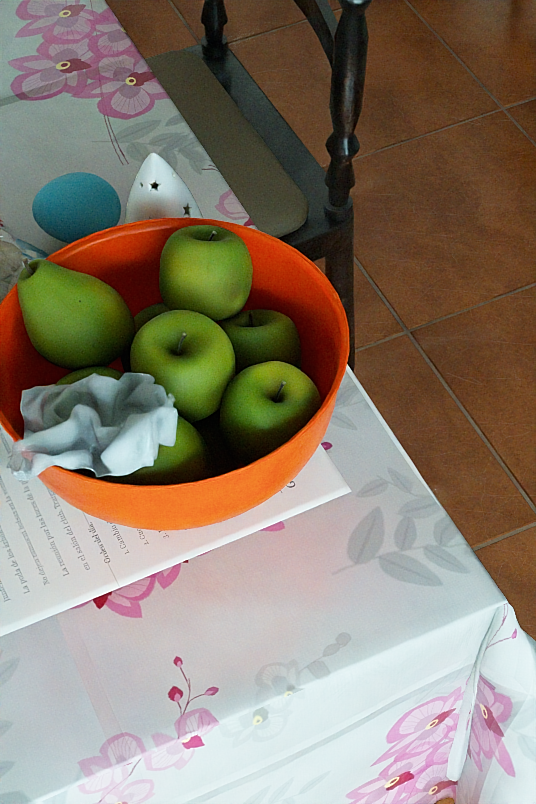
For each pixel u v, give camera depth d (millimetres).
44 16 1471
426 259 2308
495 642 1034
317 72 2620
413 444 2075
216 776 1008
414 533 1051
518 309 2231
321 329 1075
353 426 1120
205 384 999
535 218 2356
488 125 2506
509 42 2649
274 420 985
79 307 1033
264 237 1087
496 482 2026
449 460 2054
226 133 1809
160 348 1006
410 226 2357
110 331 1044
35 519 1076
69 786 939
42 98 1390
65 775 944
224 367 1007
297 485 1085
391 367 2169
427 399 2127
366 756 1099
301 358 1082
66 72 1412
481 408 2111
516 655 1039
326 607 1015
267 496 1003
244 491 977
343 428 1119
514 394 2125
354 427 1119
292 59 2648
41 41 1446
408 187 2416
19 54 1435
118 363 1136
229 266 1052
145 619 1018
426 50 2645
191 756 975
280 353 1054
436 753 1183
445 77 2594
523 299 2244
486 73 2596
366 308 2247
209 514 985
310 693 986
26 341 1085
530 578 1926
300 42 2678
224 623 1012
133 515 980
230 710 966
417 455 2063
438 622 1001
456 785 1240
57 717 972
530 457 2051
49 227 1234
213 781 1011
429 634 997
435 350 2186
